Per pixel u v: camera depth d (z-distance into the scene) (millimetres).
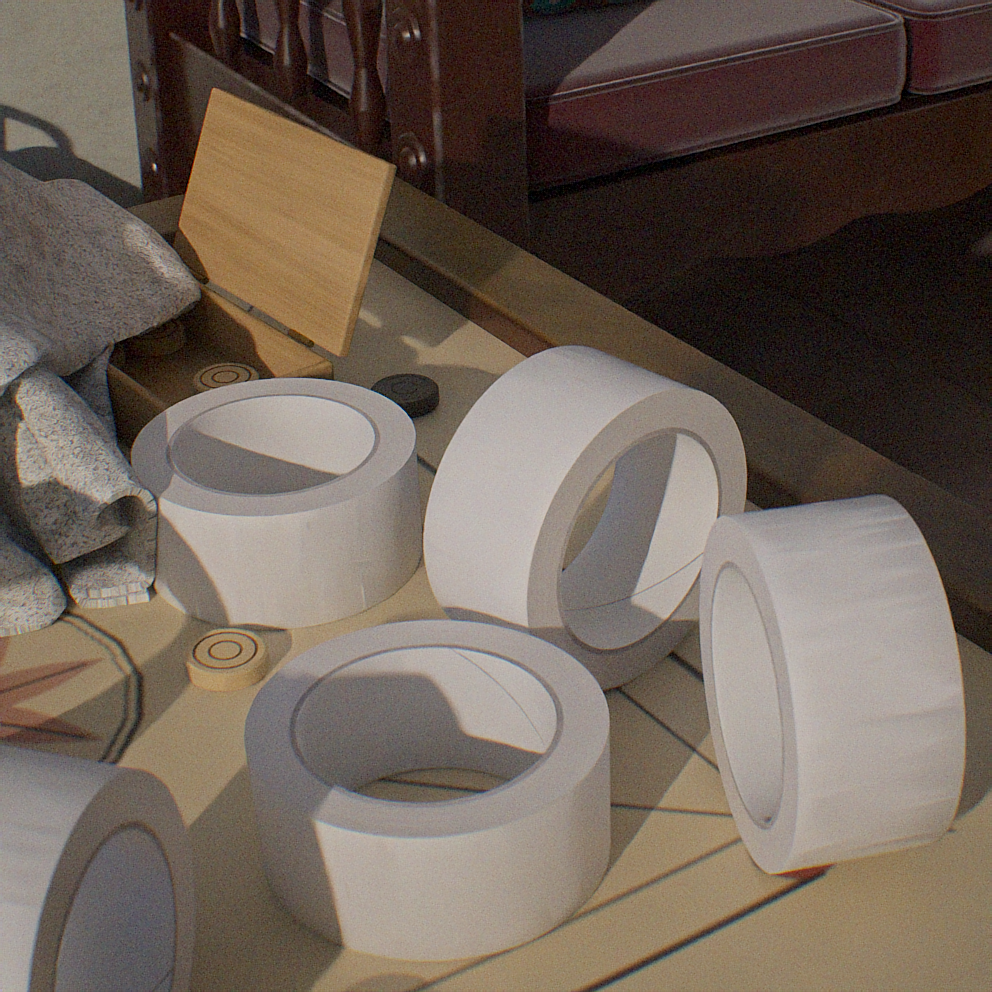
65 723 617
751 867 549
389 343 890
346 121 1426
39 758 442
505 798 510
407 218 991
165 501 664
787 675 495
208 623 675
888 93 1453
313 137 827
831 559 516
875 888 537
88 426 671
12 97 1705
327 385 745
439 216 993
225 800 581
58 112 1736
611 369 626
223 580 665
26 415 668
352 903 508
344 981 505
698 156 1376
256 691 636
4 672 644
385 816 503
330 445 742
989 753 595
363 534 672
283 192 838
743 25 1419
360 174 800
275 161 845
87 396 789
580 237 1327
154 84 1677
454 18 1190
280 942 519
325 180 817
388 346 887
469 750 593
